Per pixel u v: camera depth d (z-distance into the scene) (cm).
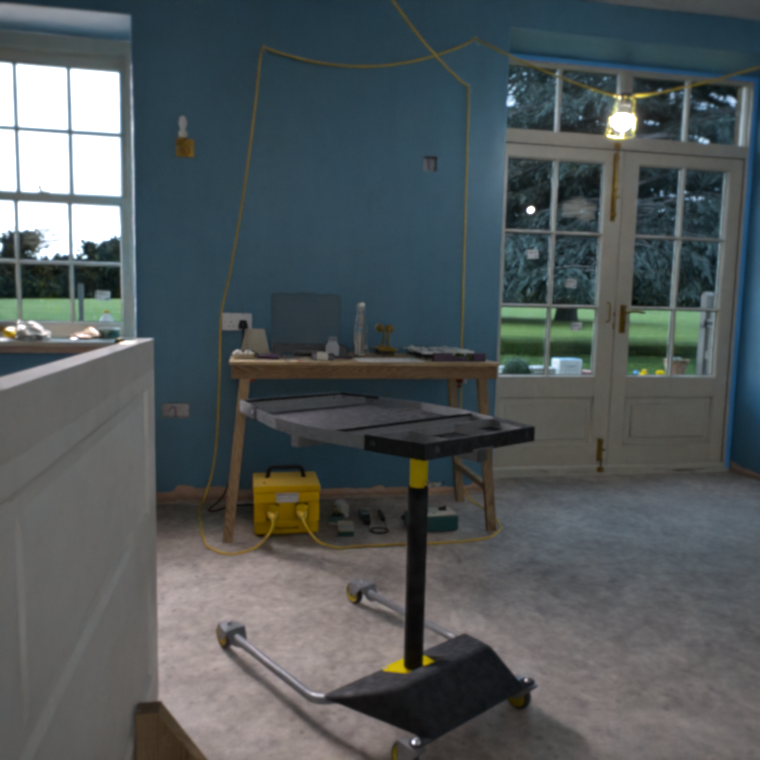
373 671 192.6
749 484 416.2
